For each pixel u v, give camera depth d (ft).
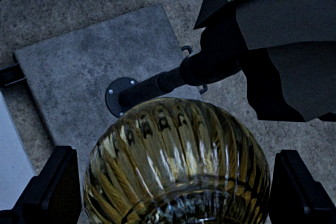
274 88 1.654
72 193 0.491
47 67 4.237
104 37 4.516
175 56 4.850
